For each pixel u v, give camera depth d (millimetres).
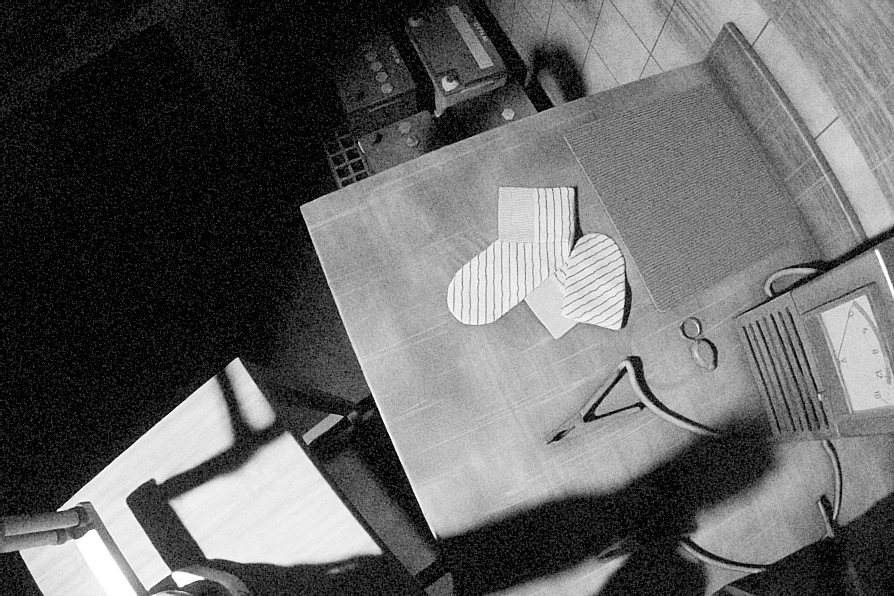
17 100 1042
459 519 576
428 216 659
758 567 538
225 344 1529
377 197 667
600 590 550
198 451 611
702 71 704
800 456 573
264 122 1697
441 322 629
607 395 603
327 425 1335
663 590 545
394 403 609
